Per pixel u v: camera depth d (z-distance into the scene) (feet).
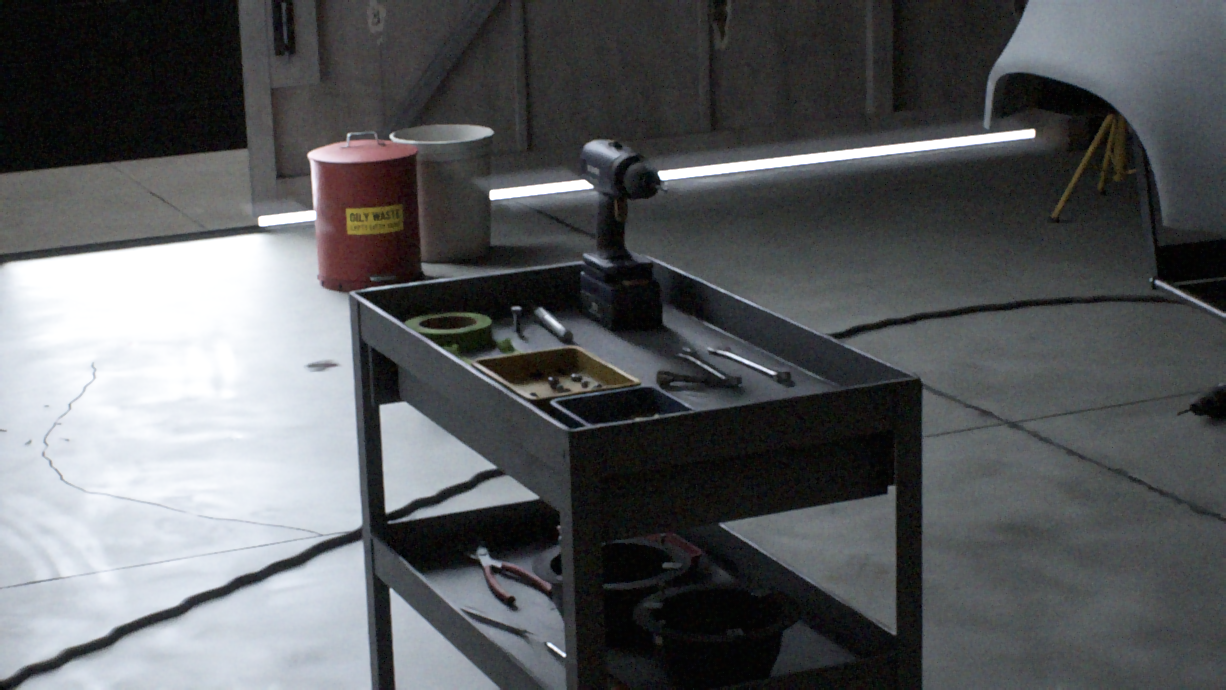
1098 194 27.310
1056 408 19.486
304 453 18.969
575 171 28.319
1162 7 16.036
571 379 10.390
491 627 10.782
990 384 20.201
